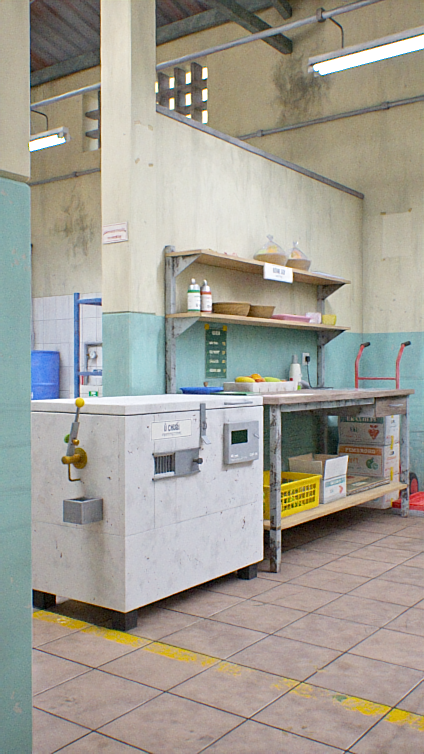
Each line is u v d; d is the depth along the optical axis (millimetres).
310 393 4021
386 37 3793
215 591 3269
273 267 4332
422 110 5569
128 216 3633
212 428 3168
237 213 4460
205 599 3155
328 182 5371
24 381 1102
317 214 5265
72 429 2790
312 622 2867
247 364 4554
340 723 2049
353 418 5258
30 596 1112
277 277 4368
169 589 2942
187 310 4074
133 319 3650
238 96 6540
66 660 2498
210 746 1926
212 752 1896
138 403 2803
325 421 5222
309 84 6124
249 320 4133
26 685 1107
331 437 5451
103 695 2229
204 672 2396
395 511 5001
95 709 2138
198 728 2023
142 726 2035
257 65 6421
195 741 1952
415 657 2516
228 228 4385
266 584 3374
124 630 2768
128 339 3641
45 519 2988
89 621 2882
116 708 2144
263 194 4692
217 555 3202
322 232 5326
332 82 6003
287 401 3569
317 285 5257
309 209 5171
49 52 7590
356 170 5888
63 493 2925
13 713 1088
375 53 3813
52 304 7959
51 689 2272
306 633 2748
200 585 3360
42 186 8046
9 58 1077
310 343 5191
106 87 3712
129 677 2359
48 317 7998
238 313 4114
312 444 5220
